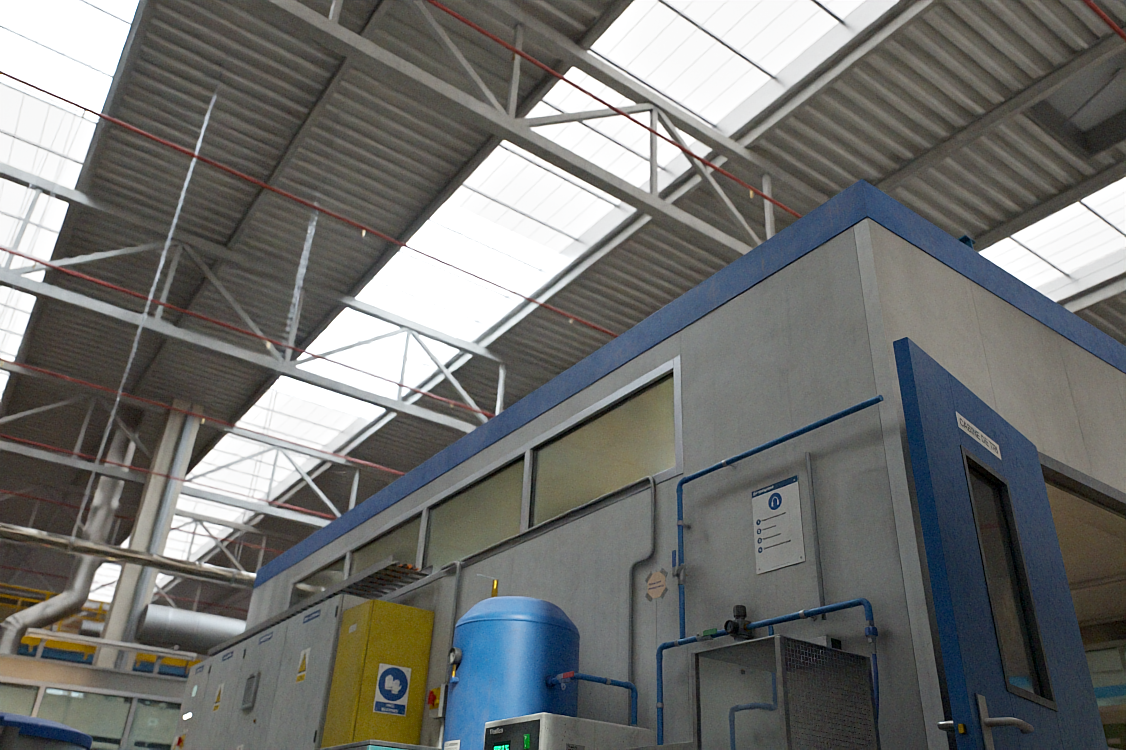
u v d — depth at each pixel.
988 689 2.112
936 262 3.292
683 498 3.449
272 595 7.367
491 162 12.966
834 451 2.901
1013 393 3.255
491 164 13.003
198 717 6.568
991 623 2.254
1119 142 11.516
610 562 3.706
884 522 2.658
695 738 2.267
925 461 2.299
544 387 4.640
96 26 11.194
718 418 3.427
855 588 2.669
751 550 3.067
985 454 2.633
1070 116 11.337
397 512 5.744
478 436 5.105
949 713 2.342
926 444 2.324
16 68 11.870
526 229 14.284
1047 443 3.262
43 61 11.739
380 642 4.632
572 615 3.810
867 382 2.878
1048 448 3.251
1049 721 2.323
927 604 2.466
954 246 3.424
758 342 3.374
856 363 2.942
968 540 2.322
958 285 3.327
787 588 2.884
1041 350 3.537
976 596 2.240
